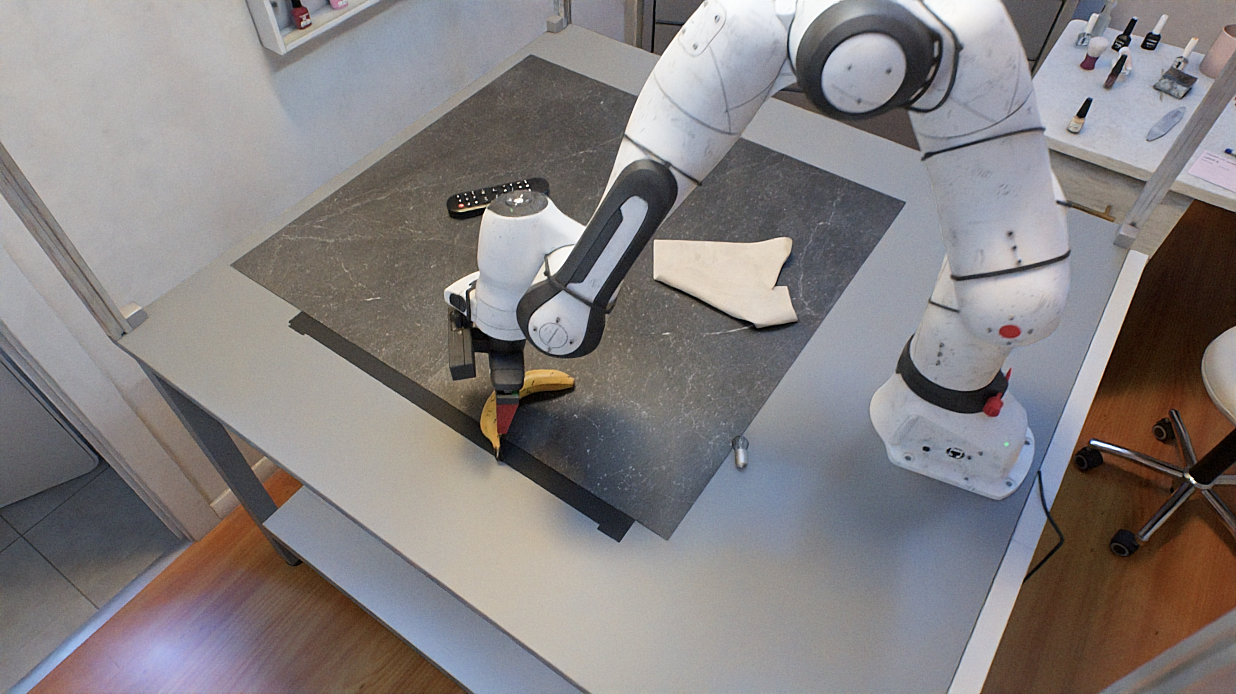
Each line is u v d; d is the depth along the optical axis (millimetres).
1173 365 2268
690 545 1018
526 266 928
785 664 924
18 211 1033
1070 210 1432
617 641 940
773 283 1294
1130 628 1788
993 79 712
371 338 1236
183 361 1209
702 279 1298
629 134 792
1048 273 789
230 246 1614
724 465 1094
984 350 943
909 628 951
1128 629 1787
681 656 930
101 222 1366
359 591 1598
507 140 1560
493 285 951
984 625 956
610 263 816
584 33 1820
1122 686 374
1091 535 1933
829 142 1560
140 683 1710
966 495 1065
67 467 1980
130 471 1662
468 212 1404
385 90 1774
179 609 1813
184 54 1354
